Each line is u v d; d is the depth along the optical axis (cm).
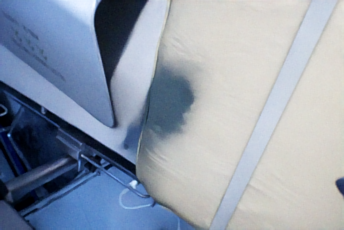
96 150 45.9
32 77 48.2
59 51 31.9
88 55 27.1
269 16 17.1
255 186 21.5
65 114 46.0
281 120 18.7
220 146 22.2
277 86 18.0
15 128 129.6
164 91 23.7
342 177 17.6
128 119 37.7
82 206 204.2
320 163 18.2
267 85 18.6
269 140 19.7
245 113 20.1
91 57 27.0
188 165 24.8
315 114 17.4
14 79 52.0
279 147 19.4
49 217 243.7
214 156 22.9
